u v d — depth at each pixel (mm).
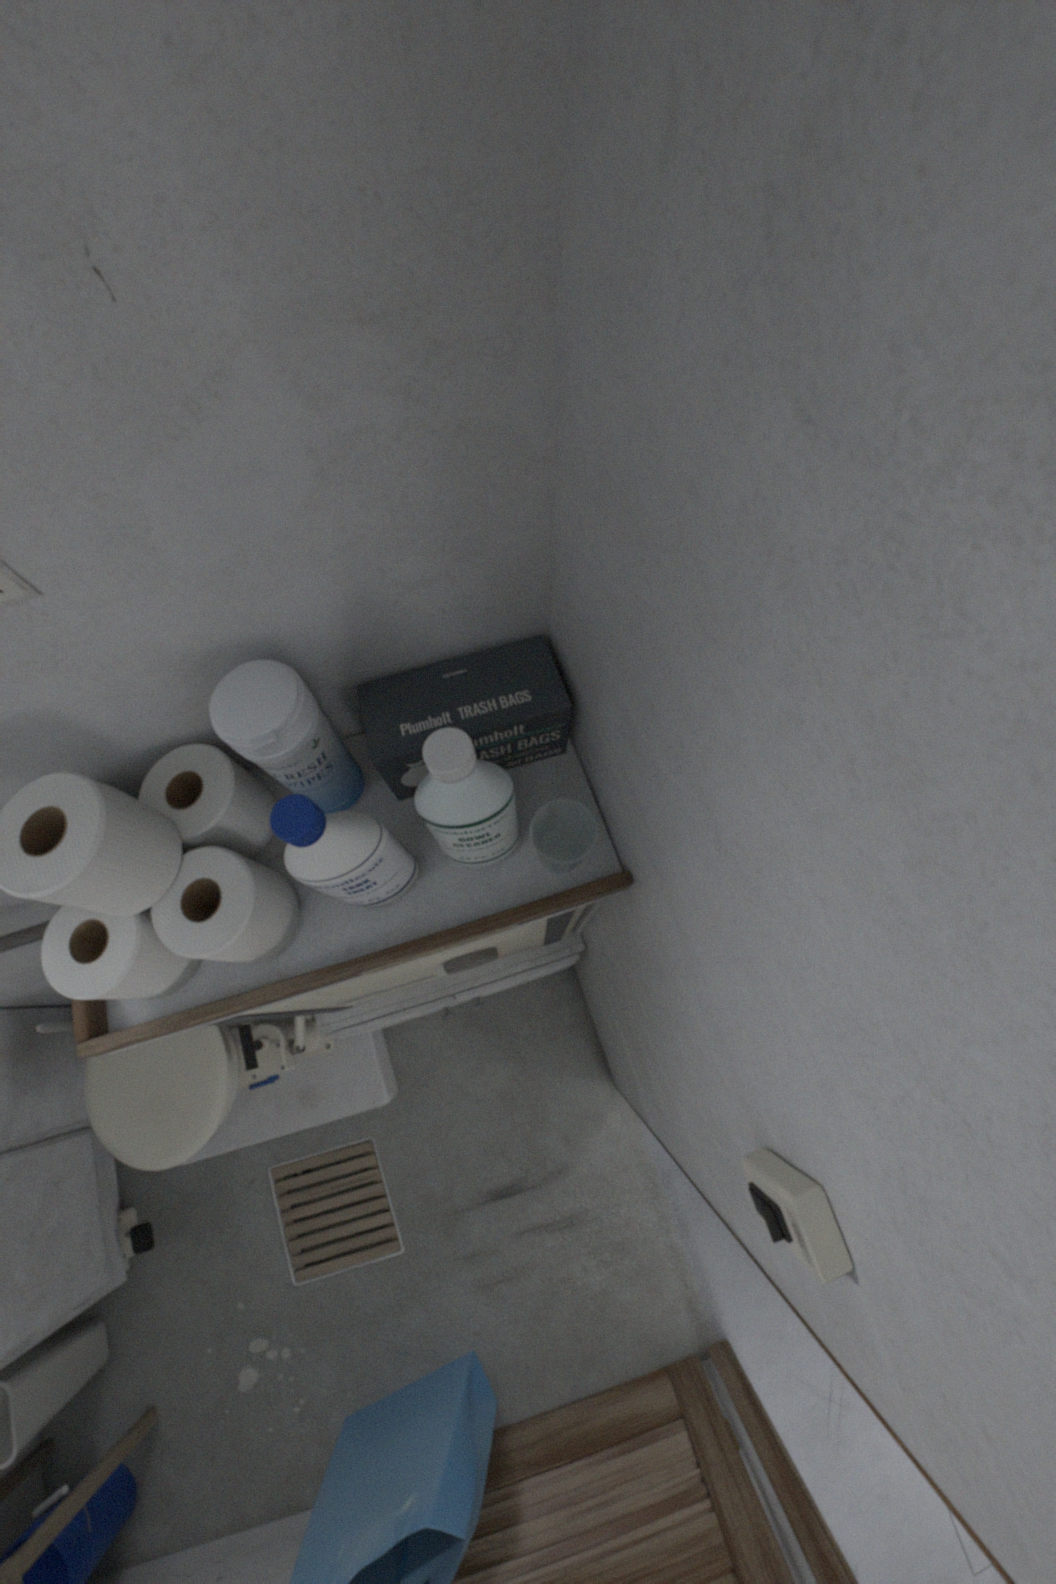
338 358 246
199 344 219
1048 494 87
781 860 235
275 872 522
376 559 380
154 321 205
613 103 157
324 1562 807
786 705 195
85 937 436
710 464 186
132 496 271
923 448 107
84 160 156
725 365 158
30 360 200
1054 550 89
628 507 267
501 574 441
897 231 94
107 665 374
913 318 98
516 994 1535
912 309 97
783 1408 1185
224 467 277
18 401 211
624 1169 1382
